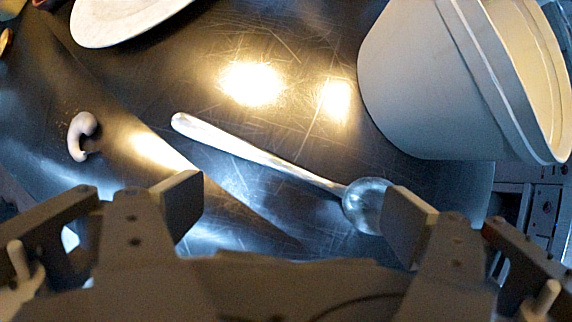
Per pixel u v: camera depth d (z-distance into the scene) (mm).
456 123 92
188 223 90
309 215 172
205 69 170
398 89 122
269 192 171
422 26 80
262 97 172
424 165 180
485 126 74
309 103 174
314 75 175
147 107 166
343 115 176
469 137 90
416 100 111
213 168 168
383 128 168
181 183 82
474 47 55
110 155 162
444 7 60
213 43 171
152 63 167
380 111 157
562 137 58
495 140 74
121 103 164
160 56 168
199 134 165
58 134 157
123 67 165
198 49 170
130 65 165
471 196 184
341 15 179
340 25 178
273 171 171
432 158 158
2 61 142
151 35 167
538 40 71
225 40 172
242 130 170
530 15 66
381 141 177
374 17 181
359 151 176
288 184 172
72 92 160
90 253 54
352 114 176
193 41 170
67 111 159
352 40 179
